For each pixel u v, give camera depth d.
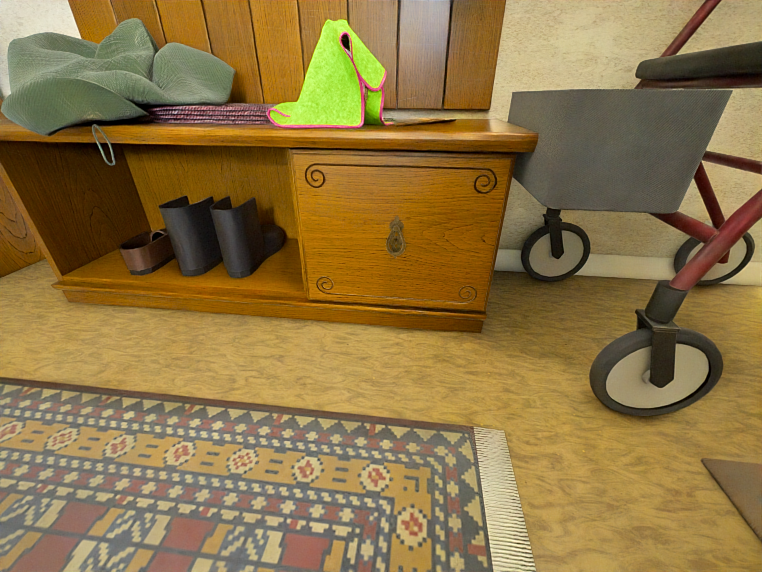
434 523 0.436
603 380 0.551
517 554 0.410
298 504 0.455
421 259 0.696
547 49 0.797
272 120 0.618
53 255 0.844
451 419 0.583
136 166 1.040
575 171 0.464
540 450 0.533
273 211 1.060
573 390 0.642
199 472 0.493
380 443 0.535
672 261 1.001
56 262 0.852
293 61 0.859
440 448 0.528
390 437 0.545
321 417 0.578
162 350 0.736
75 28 0.895
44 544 0.413
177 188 1.060
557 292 0.963
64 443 0.532
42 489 0.470
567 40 0.785
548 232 0.930
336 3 0.790
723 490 0.478
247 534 0.424
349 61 0.554
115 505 0.453
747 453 0.530
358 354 0.728
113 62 0.666
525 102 0.627
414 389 0.642
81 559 0.400
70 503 0.455
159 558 0.401
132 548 0.410
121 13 0.852
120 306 0.888
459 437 0.545
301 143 0.595
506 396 0.628
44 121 0.541
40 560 0.399
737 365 0.704
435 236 0.668
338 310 0.810
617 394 0.572
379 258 0.707
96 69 0.635
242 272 0.859
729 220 0.422
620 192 0.470
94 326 0.811
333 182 0.638
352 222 0.674
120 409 0.590
